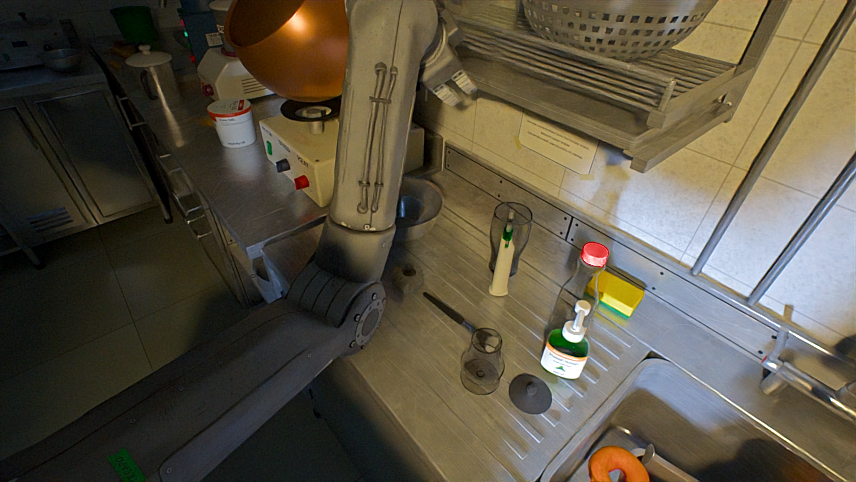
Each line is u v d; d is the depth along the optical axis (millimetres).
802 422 696
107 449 278
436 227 1078
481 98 1093
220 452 339
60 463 264
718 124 644
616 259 931
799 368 730
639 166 524
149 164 2565
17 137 1792
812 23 571
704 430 772
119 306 1955
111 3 2256
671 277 846
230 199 1141
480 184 1182
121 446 283
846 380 682
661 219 848
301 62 909
